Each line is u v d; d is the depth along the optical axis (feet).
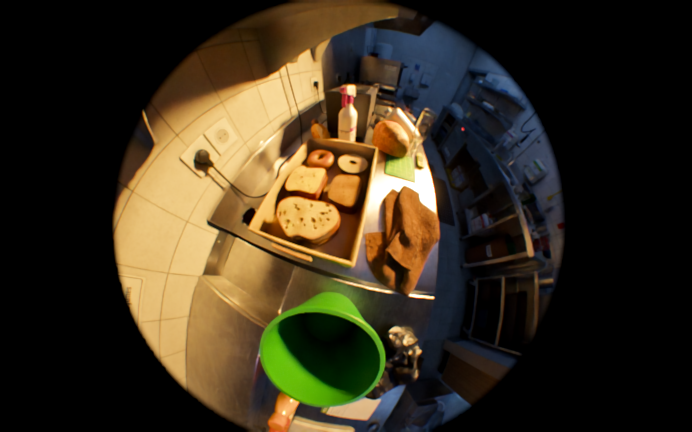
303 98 1.442
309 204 0.893
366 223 1.099
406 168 1.396
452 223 4.233
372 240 1.023
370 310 0.807
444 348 2.210
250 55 0.378
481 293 2.448
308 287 0.883
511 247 1.912
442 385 1.277
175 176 0.405
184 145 0.391
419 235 0.952
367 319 0.778
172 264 0.447
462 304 2.887
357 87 1.306
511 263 2.011
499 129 2.314
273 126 1.205
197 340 0.367
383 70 2.644
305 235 0.795
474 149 3.197
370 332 0.331
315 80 1.411
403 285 0.827
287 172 1.112
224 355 0.374
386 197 1.179
